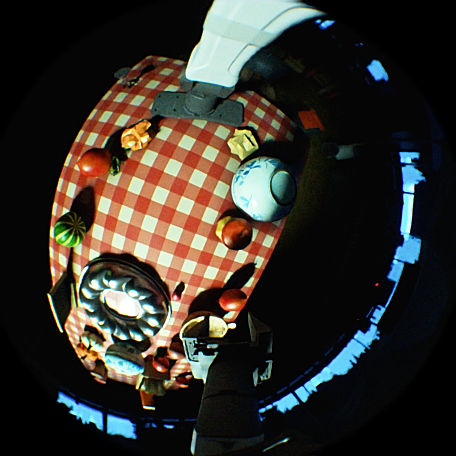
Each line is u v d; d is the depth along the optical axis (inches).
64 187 6.21
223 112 9.03
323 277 50.15
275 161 8.30
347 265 41.57
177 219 10.32
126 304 10.12
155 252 10.26
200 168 10.03
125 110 6.68
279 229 13.57
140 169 8.59
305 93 47.50
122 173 8.17
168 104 7.51
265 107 10.31
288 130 11.64
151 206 9.48
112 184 8.06
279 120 11.08
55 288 4.85
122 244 9.23
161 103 7.29
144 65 5.24
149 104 7.26
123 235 9.14
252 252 13.07
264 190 8.16
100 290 8.24
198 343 5.35
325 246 54.93
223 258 12.23
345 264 42.60
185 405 80.17
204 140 9.59
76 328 7.97
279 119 11.05
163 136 8.52
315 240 61.41
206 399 2.37
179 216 10.33
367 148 72.03
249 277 13.63
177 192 9.90
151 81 6.41
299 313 52.66
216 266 12.19
